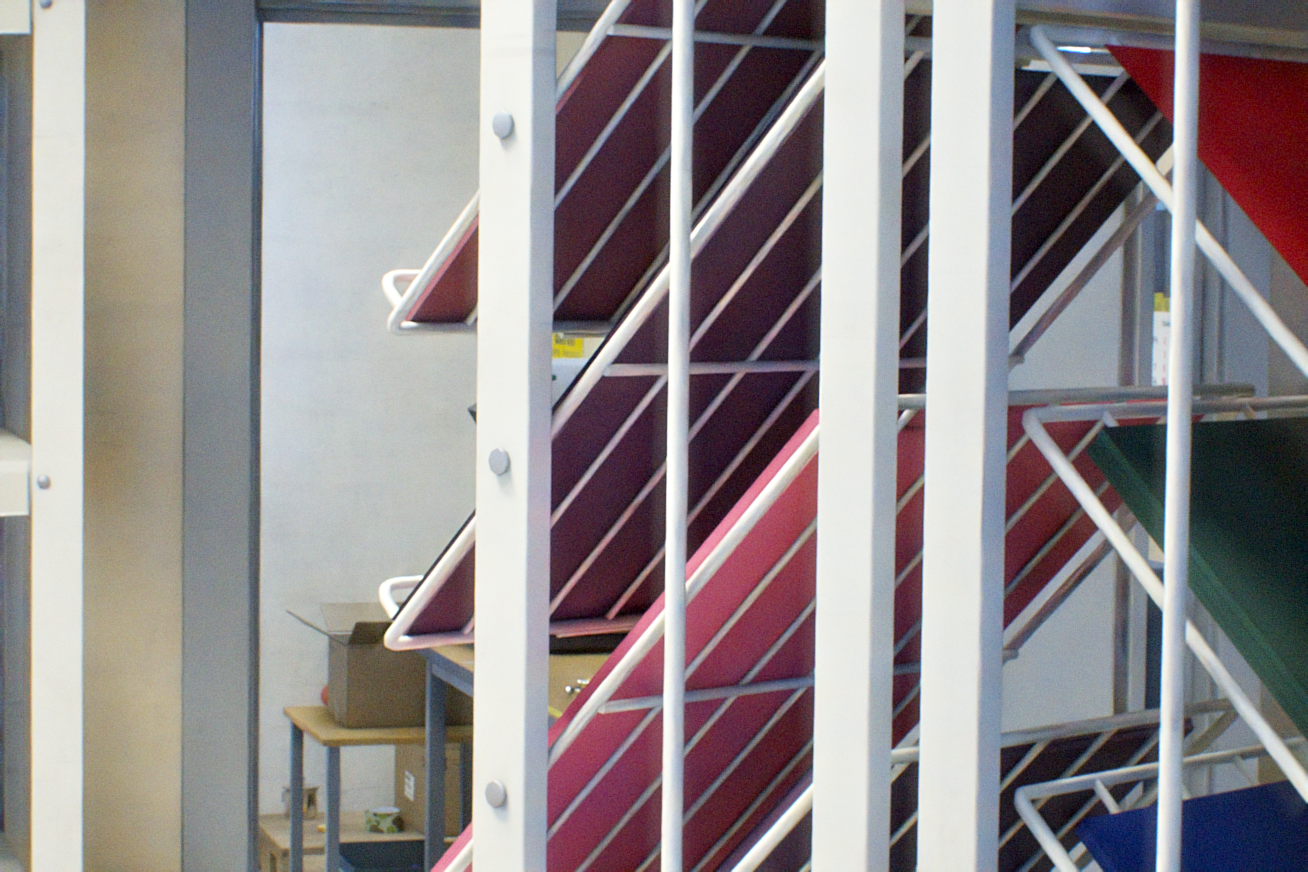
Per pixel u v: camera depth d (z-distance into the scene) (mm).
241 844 3145
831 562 1223
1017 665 3784
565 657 7325
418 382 9668
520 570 1343
